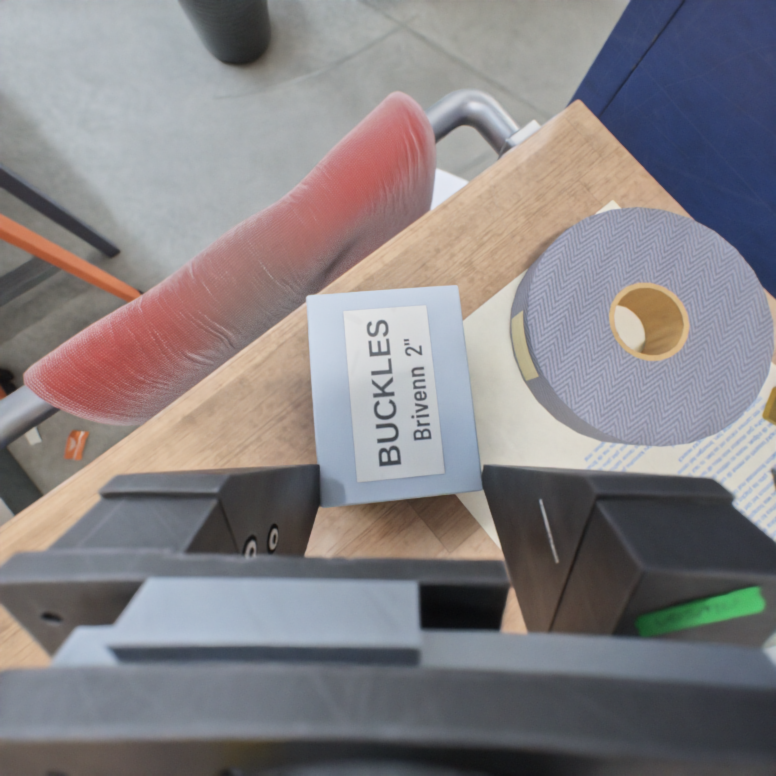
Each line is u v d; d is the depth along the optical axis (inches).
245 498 3.13
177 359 8.98
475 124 10.06
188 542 2.34
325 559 2.05
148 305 8.16
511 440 7.98
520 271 8.56
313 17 50.24
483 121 9.84
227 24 43.44
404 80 49.71
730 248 7.74
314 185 8.72
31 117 46.14
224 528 2.79
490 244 8.62
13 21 47.75
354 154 8.85
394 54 50.16
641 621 2.30
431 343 6.34
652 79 9.20
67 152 45.78
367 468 5.98
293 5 50.31
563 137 9.11
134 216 45.12
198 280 8.38
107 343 8.02
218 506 2.70
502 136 9.72
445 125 9.72
